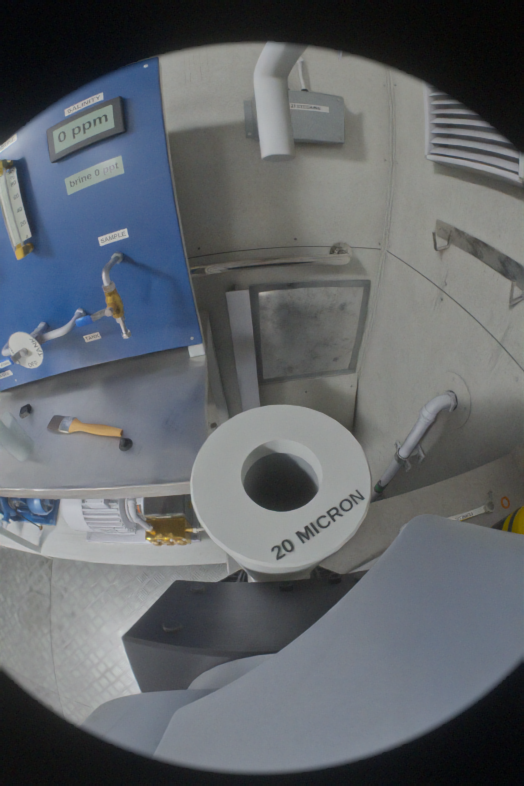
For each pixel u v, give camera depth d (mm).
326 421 107
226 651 53
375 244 677
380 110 332
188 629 64
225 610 78
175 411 514
